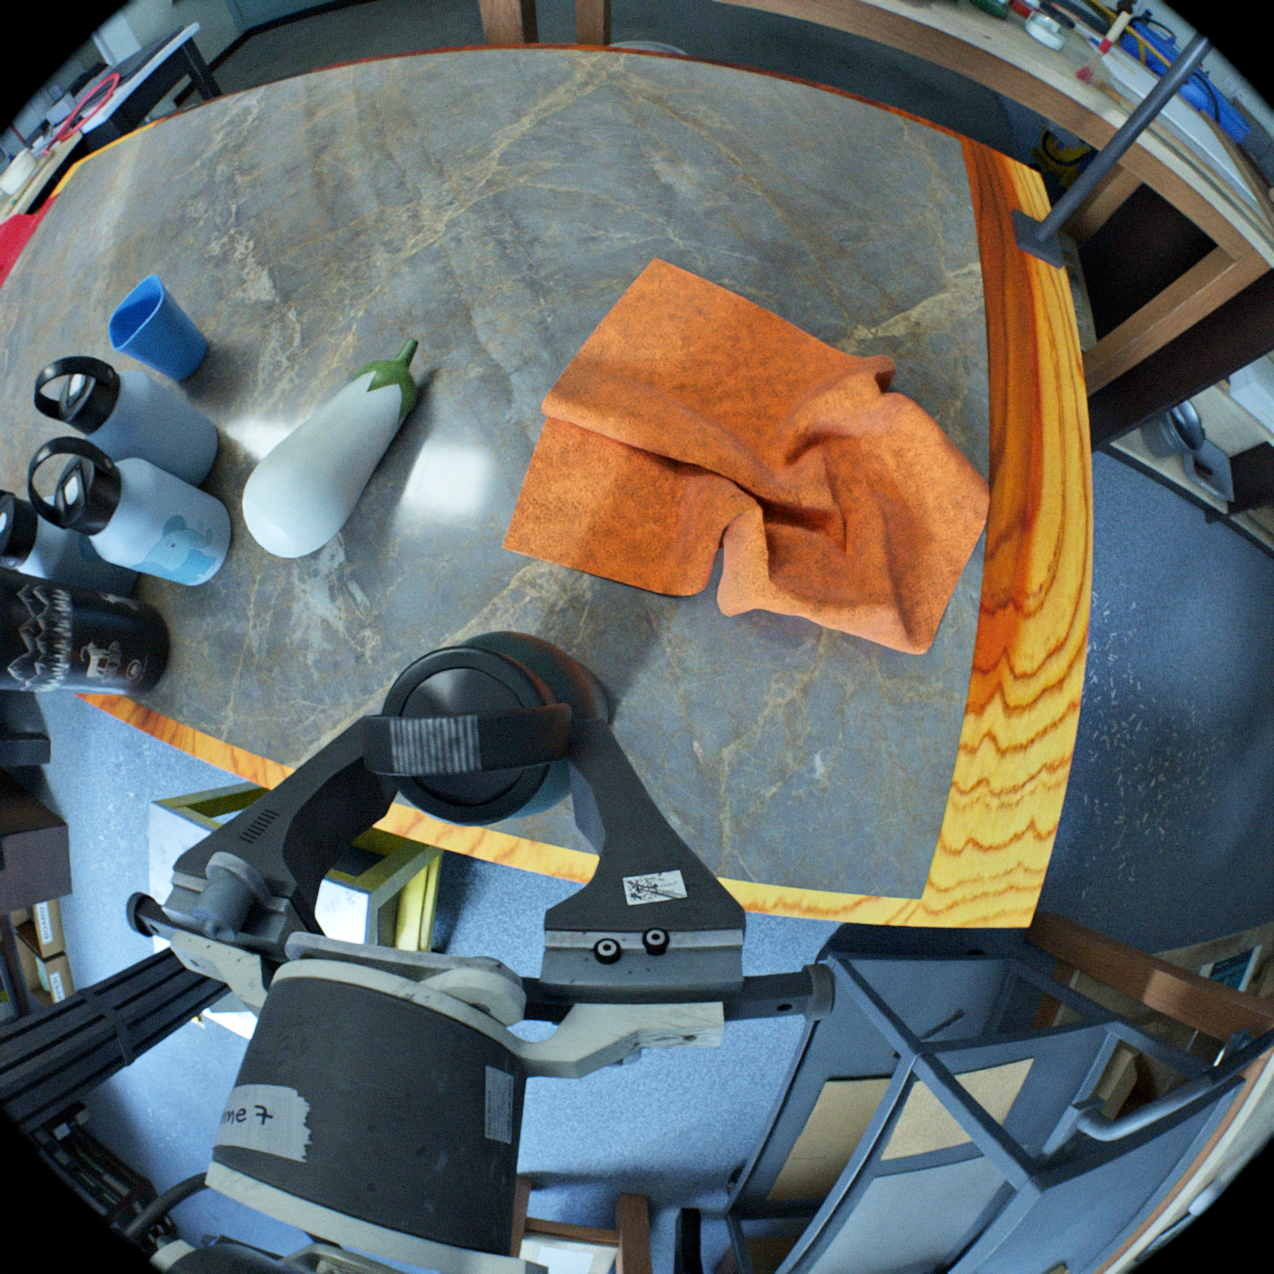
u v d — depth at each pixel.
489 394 0.426
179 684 0.392
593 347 0.429
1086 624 0.431
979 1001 0.962
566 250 0.443
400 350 0.428
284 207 0.443
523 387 0.428
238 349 0.424
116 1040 0.286
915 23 0.439
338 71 0.474
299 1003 0.080
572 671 0.226
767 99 0.479
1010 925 0.401
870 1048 0.946
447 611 0.408
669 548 0.412
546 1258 0.786
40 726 1.051
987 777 0.413
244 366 0.422
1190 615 1.218
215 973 0.105
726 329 0.435
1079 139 1.022
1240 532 1.245
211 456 0.404
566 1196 0.995
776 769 0.406
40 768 1.037
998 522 0.435
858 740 0.410
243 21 1.212
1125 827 1.146
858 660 0.416
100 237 0.439
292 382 0.422
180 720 0.389
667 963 0.112
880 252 0.457
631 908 0.122
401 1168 0.058
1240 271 0.522
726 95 0.477
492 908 1.082
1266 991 0.817
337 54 1.341
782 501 0.390
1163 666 1.197
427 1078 0.075
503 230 0.444
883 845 0.403
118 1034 0.291
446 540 0.413
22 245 0.440
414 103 0.464
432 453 0.420
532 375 0.429
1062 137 1.094
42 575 0.285
